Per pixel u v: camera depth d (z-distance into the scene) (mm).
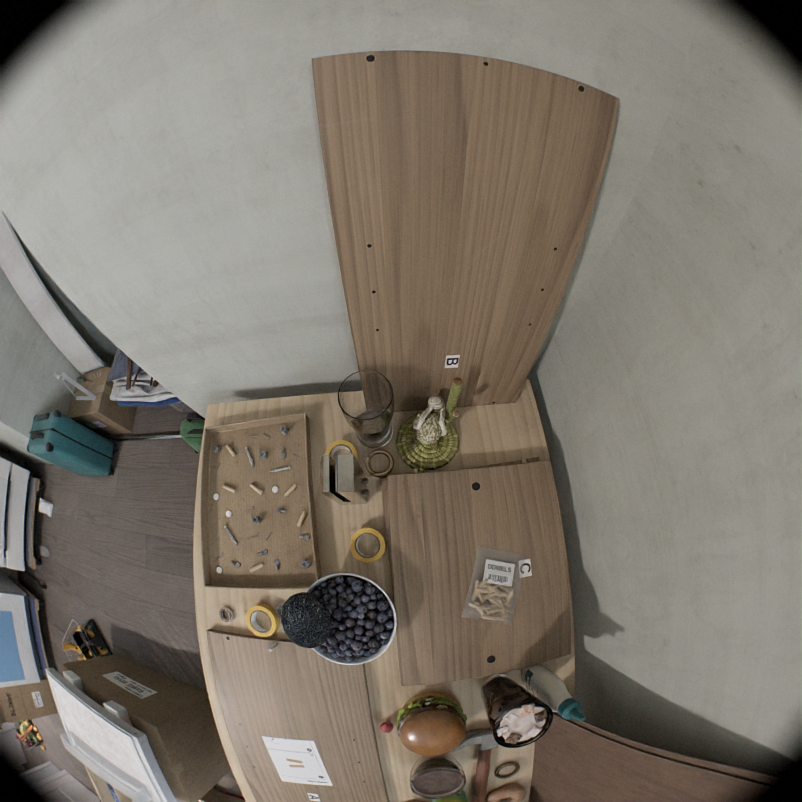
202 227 281
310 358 576
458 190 254
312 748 297
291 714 331
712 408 213
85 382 1153
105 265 270
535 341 448
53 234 175
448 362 478
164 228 262
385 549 484
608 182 252
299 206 289
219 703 332
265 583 449
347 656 348
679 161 160
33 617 581
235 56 108
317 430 574
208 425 578
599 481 439
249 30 85
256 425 571
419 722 293
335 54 133
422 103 177
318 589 401
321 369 616
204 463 520
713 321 197
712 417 213
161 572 1045
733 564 156
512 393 564
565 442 553
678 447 267
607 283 371
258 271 367
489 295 371
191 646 904
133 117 116
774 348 122
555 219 277
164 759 307
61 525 1054
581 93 145
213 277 358
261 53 114
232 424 549
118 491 1196
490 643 385
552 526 464
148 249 280
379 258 318
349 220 275
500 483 498
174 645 891
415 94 169
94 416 1102
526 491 491
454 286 358
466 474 506
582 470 493
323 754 292
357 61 136
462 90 164
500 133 200
